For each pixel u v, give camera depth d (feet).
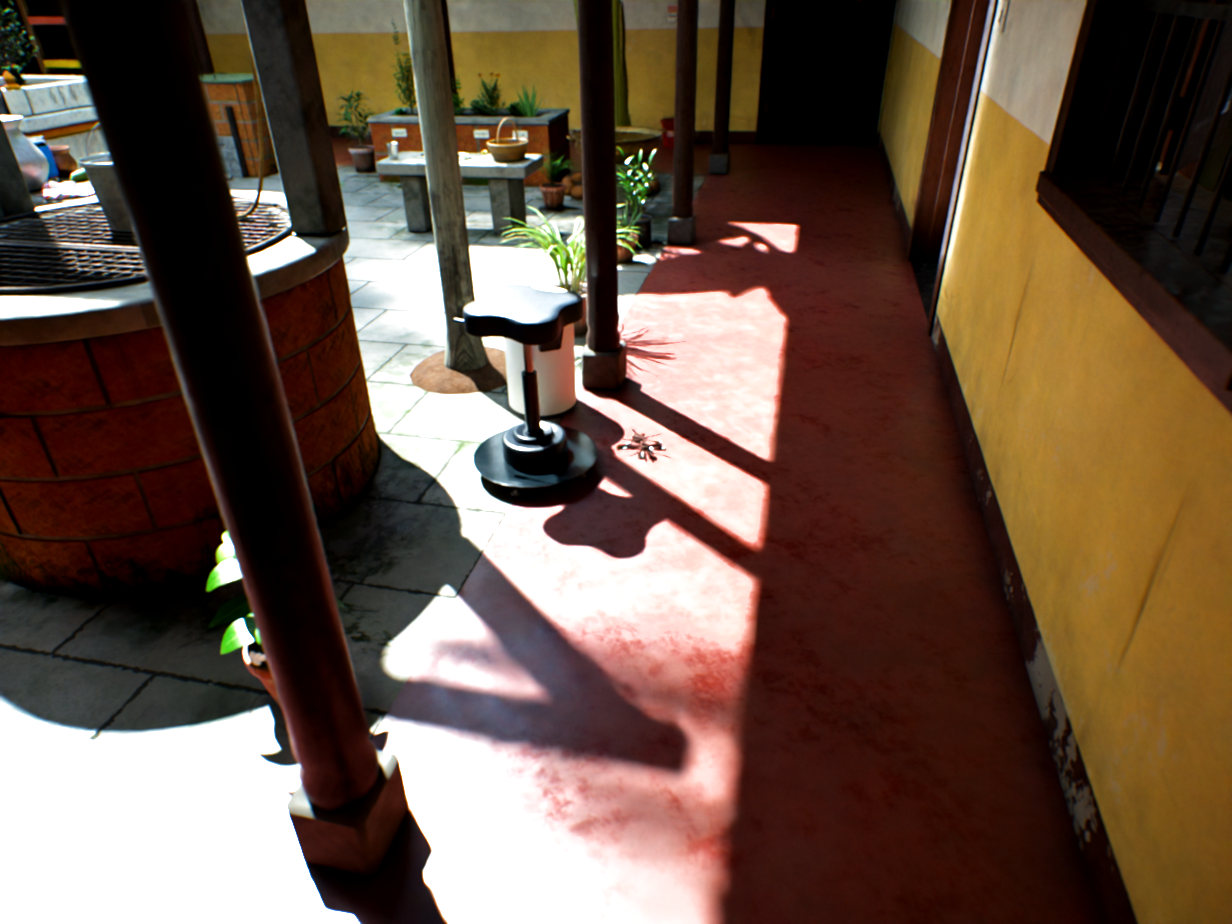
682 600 6.929
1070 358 5.888
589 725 5.794
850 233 16.553
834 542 7.582
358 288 14.358
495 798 5.300
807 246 15.854
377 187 21.528
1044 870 4.801
